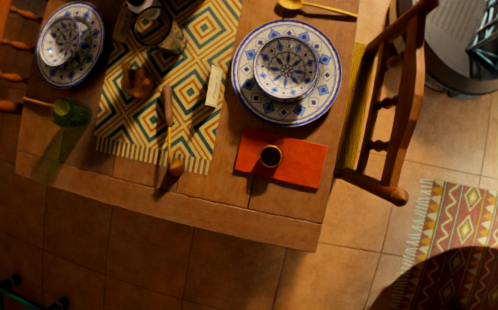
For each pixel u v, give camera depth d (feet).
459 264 4.772
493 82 3.872
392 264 4.945
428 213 4.873
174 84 2.864
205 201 2.832
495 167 4.723
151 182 2.893
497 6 3.726
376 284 4.973
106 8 2.967
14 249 5.843
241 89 2.735
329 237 5.078
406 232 4.923
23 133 3.083
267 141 2.745
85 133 2.981
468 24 3.863
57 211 5.680
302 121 2.667
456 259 4.782
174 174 2.803
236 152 2.802
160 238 5.415
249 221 2.785
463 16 3.876
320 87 2.669
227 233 2.808
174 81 2.864
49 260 5.716
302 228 2.731
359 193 5.026
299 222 2.734
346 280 5.039
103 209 5.549
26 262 5.801
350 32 2.686
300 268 5.132
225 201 2.812
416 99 2.130
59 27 2.902
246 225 2.788
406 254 4.917
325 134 2.712
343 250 5.051
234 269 5.260
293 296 5.141
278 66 2.695
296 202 2.738
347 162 3.626
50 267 5.715
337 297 5.053
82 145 2.985
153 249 5.431
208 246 5.314
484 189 4.745
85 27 2.965
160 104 2.879
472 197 4.760
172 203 2.868
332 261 5.070
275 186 2.760
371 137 3.052
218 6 2.821
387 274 4.952
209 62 2.827
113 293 5.535
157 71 2.885
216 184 2.822
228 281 5.272
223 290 5.282
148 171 2.896
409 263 4.908
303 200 2.731
